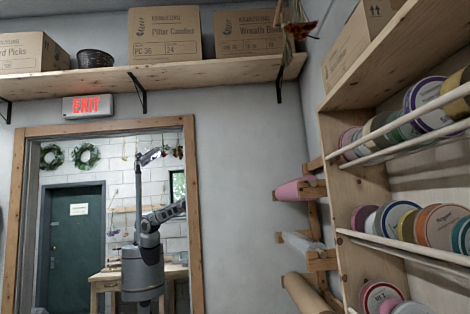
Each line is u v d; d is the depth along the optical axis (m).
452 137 0.483
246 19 1.536
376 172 0.819
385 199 0.804
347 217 0.794
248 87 1.767
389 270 0.766
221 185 1.645
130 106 1.741
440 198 0.616
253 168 1.665
